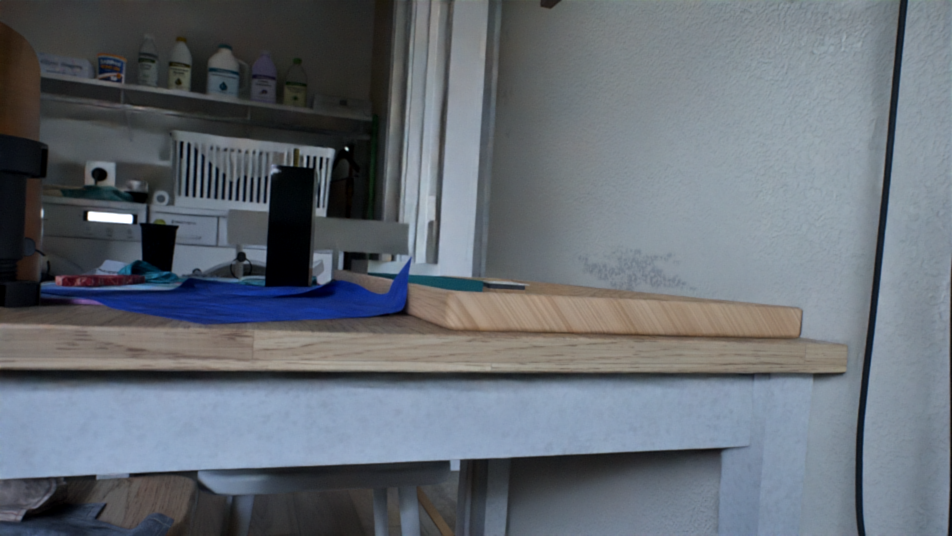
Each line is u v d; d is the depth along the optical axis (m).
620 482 0.915
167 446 0.421
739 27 0.733
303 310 0.534
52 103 2.729
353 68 3.136
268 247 0.735
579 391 0.520
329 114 2.816
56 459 0.400
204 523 1.808
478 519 1.235
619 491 0.917
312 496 2.066
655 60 0.886
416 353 0.436
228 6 2.938
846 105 0.594
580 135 1.082
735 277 0.719
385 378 0.467
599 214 1.010
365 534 1.803
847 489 0.573
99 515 0.763
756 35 0.707
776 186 0.669
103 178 2.777
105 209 2.139
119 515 0.766
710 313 0.546
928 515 0.506
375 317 0.545
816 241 0.618
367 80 3.161
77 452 0.404
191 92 2.904
